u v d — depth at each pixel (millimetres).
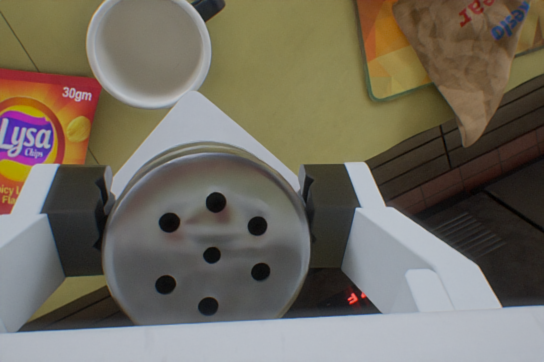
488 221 1506
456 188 1739
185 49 418
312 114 485
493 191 1597
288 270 92
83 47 412
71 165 98
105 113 438
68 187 92
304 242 92
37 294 90
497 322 65
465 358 59
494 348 61
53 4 395
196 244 88
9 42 398
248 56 448
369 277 97
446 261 83
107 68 386
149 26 411
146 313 88
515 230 1430
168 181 85
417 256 84
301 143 494
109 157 454
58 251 92
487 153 1710
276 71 459
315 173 102
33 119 406
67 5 397
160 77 421
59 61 412
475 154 1700
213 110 118
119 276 86
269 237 91
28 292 87
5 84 401
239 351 58
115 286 86
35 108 407
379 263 93
